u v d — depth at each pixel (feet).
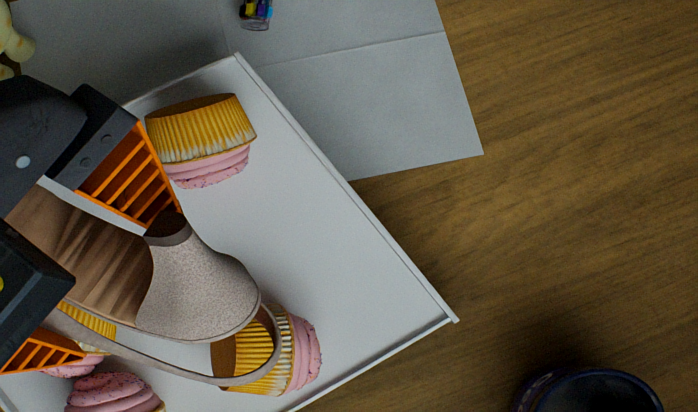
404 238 2.215
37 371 1.929
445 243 2.213
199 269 1.268
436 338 2.185
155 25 2.282
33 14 2.287
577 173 2.234
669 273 2.203
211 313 1.296
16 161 1.086
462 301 2.196
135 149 1.215
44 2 2.291
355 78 2.263
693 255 2.209
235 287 1.310
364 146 2.242
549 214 2.222
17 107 1.062
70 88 2.262
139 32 2.280
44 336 1.338
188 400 1.930
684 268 2.205
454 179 2.233
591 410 2.143
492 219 2.220
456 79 2.263
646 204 2.225
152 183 1.302
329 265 1.961
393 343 1.949
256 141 1.983
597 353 2.179
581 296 2.197
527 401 1.958
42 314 0.921
